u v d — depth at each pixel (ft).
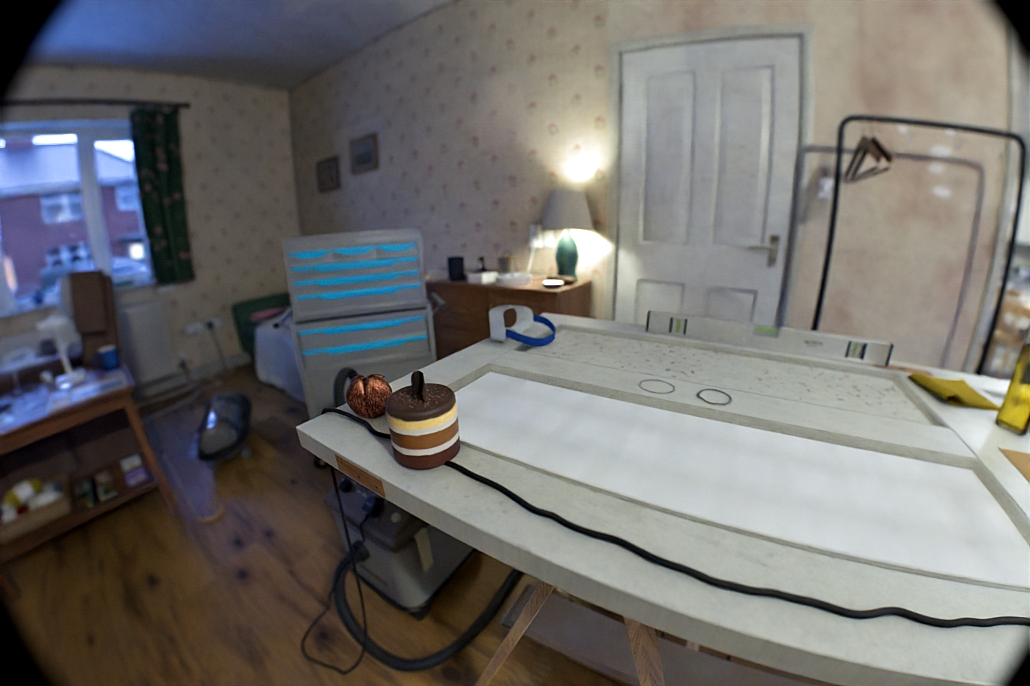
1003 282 2.737
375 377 1.671
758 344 2.666
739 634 0.706
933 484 1.084
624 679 1.925
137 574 2.994
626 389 2.009
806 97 3.893
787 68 3.914
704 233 5.229
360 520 2.790
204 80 7.156
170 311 7.795
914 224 3.675
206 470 5.016
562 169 6.047
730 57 4.232
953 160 3.159
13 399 2.784
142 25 4.336
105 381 3.498
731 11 3.979
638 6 4.554
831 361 2.340
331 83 8.292
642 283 5.999
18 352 4.248
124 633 2.314
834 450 1.391
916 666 0.506
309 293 4.711
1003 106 2.557
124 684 1.876
